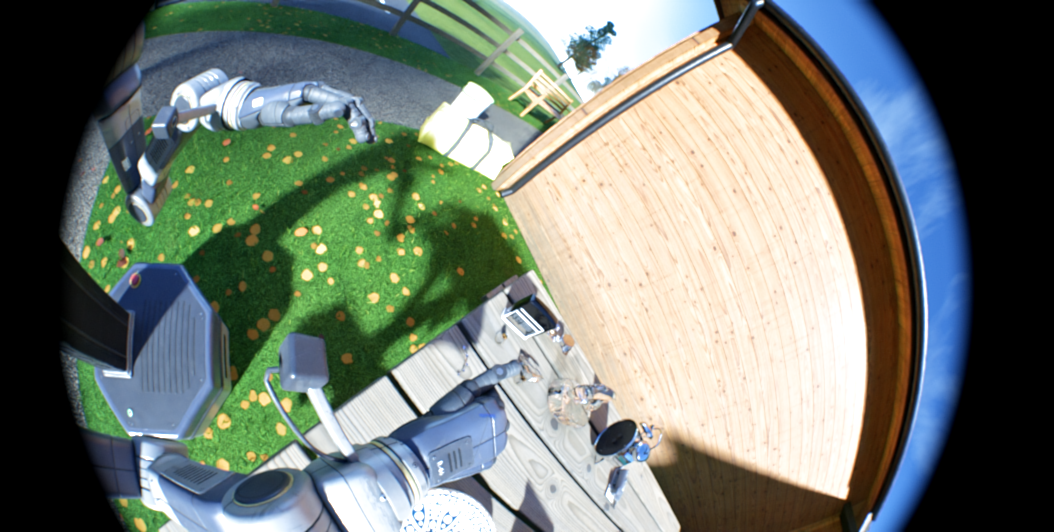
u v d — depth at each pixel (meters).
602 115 1.555
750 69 0.799
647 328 1.686
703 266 1.385
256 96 0.120
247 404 0.485
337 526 0.081
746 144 1.023
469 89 2.013
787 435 1.009
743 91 0.904
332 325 0.848
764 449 1.132
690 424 1.544
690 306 1.478
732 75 0.905
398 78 1.829
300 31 1.015
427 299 1.244
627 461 0.447
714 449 1.416
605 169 1.652
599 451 0.496
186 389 0.239
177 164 0.356
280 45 0.848
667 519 0.663
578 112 1.571
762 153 0.970
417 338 1.116
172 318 0.254
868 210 0.486
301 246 0.844
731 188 1.169
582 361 0.635
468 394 0.206
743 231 1.178
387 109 1.555
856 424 0.538
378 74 1.632
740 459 1.263
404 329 1.086
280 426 0.546
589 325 1.959
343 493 0.091
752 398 1.228
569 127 1.643
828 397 0.792
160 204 0.131
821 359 0.863
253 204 0.696
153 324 0.193
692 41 0.920
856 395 0.595
